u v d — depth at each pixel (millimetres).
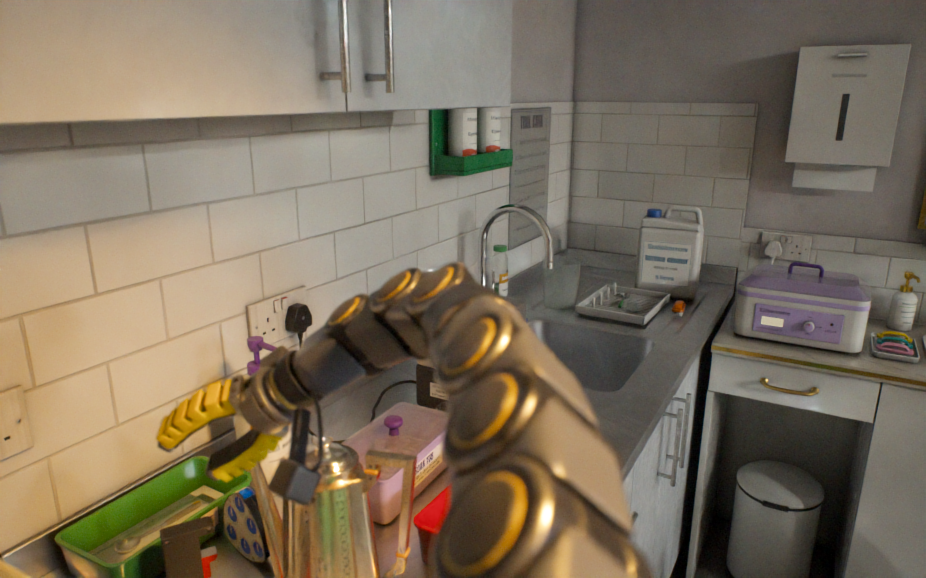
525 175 2105
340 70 864
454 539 214
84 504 938
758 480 2052
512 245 2093
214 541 965
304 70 807
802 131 1954
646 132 2292
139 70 620
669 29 2183
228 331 1125
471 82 1166
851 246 2073
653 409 1374
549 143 2245
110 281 925
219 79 700
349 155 1339
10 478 843
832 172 1995
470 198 1811
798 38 2014
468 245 1839
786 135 2093
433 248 1677
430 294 405
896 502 1769
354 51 883
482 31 1174
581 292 2197
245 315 1154
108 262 919
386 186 1464
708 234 2274
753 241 2209
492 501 212
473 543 205
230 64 710
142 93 626
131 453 993
